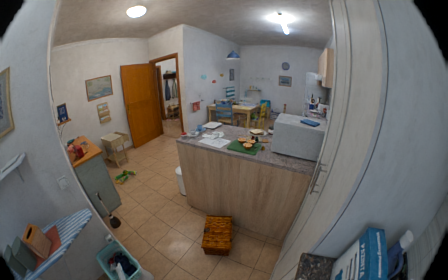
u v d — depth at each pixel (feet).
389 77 0.471
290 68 14.081
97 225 2.685
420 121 0.351
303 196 3.298
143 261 3.584
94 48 6.200
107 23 4.560
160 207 5.890
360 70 0.908
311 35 8.002
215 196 4.953
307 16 5.105
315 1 3.354
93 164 4.441
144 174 8.028
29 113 1.045
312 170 3.035
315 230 1.599
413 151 0.460
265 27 8.362
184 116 10.975
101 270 2.545
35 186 1.254
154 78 11.309
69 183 2.054
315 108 9.582
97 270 2.415
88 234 2.405
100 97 7.859
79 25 3.258
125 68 8.540
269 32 9.427
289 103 15.818
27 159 1.096
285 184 3.446
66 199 1.963
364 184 0.845
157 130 12.878
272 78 15.620
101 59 7.010
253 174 3.818
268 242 4.327
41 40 0.730
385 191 0.719
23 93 0.800
